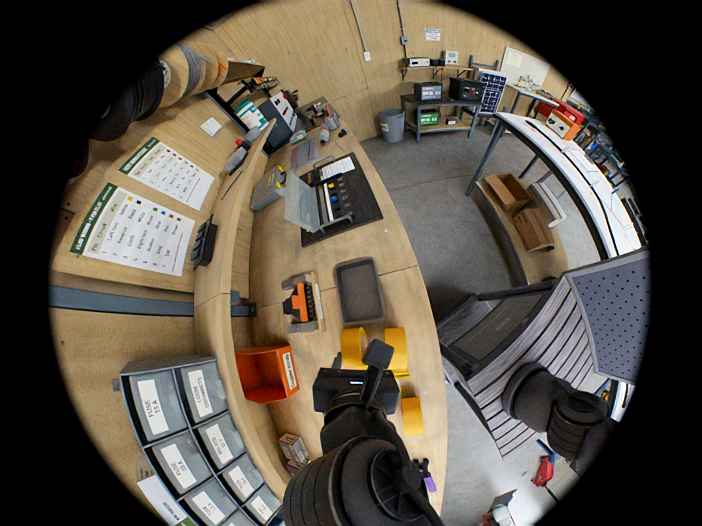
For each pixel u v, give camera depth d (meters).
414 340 0.284
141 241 0.130
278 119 0.534
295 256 0.426
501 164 0.920
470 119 1.004
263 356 0.406
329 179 0.411
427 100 0.733
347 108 1.100
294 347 0.376
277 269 0.443
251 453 0.139
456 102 0.635
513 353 0.243
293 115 0.712
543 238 0.491
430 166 1.246
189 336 0.233
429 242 1.153
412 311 0.296
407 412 0.202
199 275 0.273
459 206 1.092
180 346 0.201
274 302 0.425
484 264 0.959
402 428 0.247
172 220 0.210
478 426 0.688
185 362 0.140
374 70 0.567
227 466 0.088
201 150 0.252
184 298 0.273
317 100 0.866
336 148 0.478
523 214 0.584
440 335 0.880
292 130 0.659
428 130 1.139
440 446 0.201
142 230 0.129
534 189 0.496
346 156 0.430
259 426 0.305
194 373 0.138
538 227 0.511
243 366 0.353
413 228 1.218
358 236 0.367
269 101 0.389
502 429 0.187
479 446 0.602
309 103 0.912
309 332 0.334
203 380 0.148
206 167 0.296
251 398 0.281
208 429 0.109
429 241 1.154
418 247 1.179
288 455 0.272
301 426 0.328
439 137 1.256
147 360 0.107
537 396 0.120
